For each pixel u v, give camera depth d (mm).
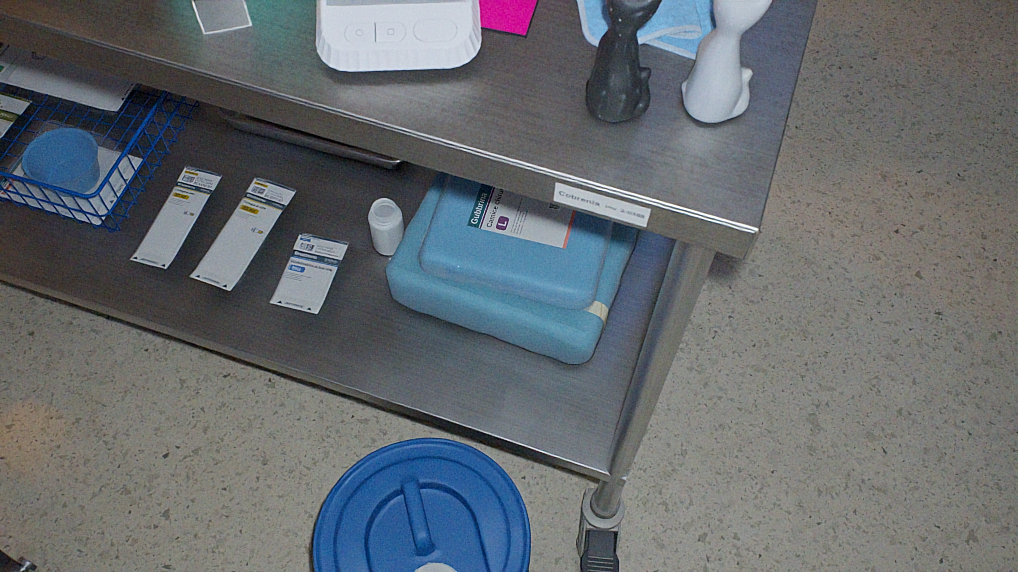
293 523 1421
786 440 1503
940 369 1573
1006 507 1453
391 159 1357
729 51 626
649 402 950
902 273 1670
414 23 677
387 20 677
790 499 1453
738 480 1467
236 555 1396
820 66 1927
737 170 650
